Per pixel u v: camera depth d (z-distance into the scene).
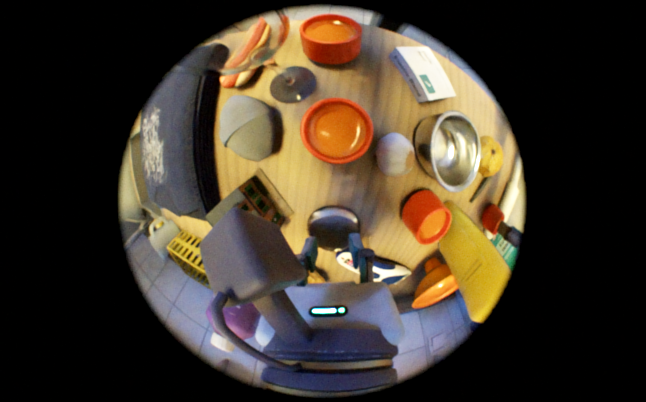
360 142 0.121
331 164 0.183
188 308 0.193
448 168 0.151
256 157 0.146
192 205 0.165
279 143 0.174
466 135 0.105
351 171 0.185
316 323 0.051
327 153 0.128
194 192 0.157
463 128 0.101
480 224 0.207
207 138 0.155
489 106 0.081
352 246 0.150
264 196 0.203
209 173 0.181
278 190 0.204
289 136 0.169
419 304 0.220
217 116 0.153
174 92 0.075
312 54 0.091
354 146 0.124
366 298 0.063
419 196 0.165
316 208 0.213
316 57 0.096
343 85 0.133
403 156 0.126
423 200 0.156
